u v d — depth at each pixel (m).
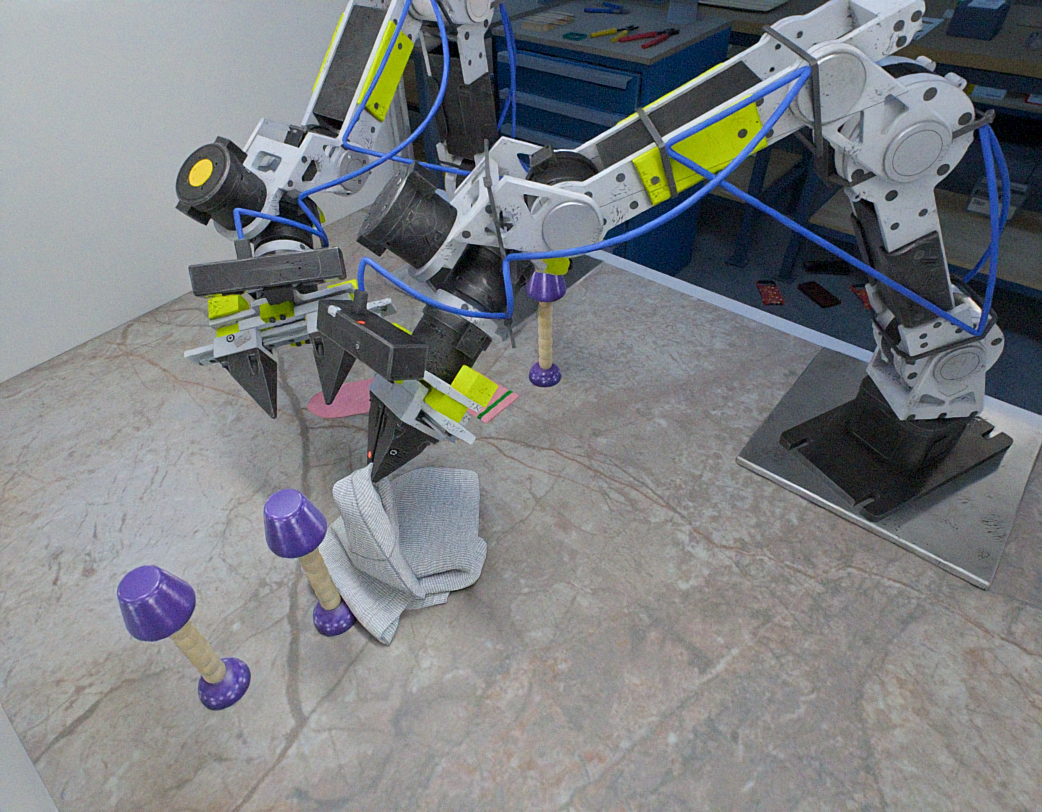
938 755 0.484
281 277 0.545
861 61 0.396
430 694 0.531
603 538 0.636
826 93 0.406
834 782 0.473
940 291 0.519
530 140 2.206
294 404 0.797
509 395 0.790
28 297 0.830
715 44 2.055
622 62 1.886
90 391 0.829
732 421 0.747
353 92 0.632
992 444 0.679
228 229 0.600
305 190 0.610
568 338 0.873
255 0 0.885
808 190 2.316
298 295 0.591
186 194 0.560
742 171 2.712
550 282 0.703
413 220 0.471
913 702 0.512
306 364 0.853
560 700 0.524
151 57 0.820
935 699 0.513
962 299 0.572
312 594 0.603
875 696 0.517
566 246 0.472
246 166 0.618
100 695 0.541
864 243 0.546
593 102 2.002
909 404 0.605
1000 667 0.530
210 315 0.602
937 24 2.012
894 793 0.467
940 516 0.627
